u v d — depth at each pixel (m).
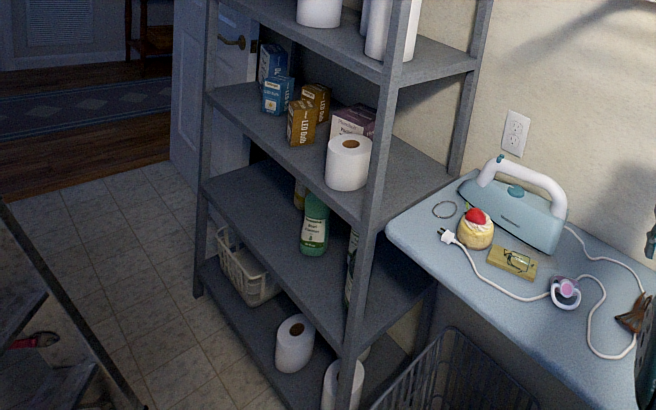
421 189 1.041
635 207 0.878
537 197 0.908
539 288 0.750
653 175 0.852
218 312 1.469
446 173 1.135
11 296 0.897
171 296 1.494
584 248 0.849
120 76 3.079
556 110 0.975
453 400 1.176
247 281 1.333
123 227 1.749
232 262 1.390
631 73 0.866
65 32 3.038
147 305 1.444
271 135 1.152
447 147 1.188
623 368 0.628
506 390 1.070
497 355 1.124
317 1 1.034
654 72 0.838
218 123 1.776
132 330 1.354
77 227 1.704
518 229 0.861
